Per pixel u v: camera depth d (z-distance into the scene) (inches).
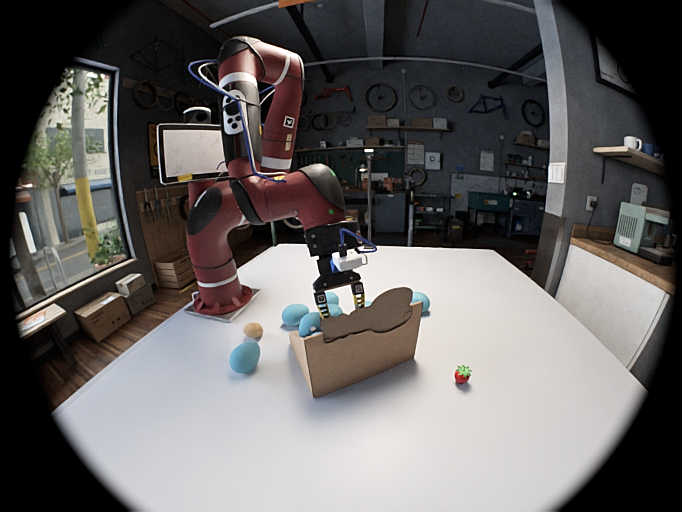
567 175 29.76
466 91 151.84
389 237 170.50
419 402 13.88
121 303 62.53
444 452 9.96
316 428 12.33
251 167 14.77
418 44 128.87
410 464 9.59
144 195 82.86
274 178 15.74
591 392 10.21
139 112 70.13
